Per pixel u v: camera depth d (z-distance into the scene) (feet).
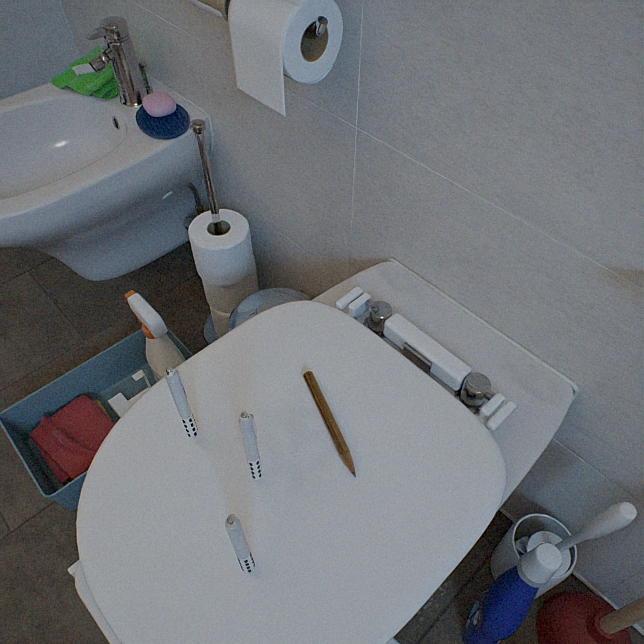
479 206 2.071
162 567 1.639
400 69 1.996
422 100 1.998
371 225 2.647
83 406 3.447
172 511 1.745
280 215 3.272
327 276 3.249
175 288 4.318
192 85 3.210
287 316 2.262
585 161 1.660
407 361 2.122
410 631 2.799
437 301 2.484
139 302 3.011
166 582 1.613
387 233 2.587
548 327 2.145
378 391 2.024
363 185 2.525
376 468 1.833
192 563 1.645
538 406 2.136
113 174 2.894
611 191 1.650
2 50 3.908
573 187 1.737
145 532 1.704
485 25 1.662
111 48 3.047
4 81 4.031
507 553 2.699
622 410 2.093
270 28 1.854
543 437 2.052
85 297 4.257
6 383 3.753
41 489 2.938
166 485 1.799
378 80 2.105
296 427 1.931
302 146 2.717
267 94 2.052
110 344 3.966
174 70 3.274
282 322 2.241
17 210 2.689
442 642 2.768
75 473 3.162
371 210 2.582
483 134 1.881
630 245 1.699
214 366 2.104
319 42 1.985
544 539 2.627
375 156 2.355
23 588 2.927
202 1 2.165
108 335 4.019
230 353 2.143
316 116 2.507
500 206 1.999
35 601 2.887
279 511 1.743
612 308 1.875
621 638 2.566
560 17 1.489
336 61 2.218
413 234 2.449
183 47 3.052
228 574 1.625
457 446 1.885
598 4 1.404
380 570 1.633
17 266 4.473
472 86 1.811
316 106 2.468
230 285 3.449
